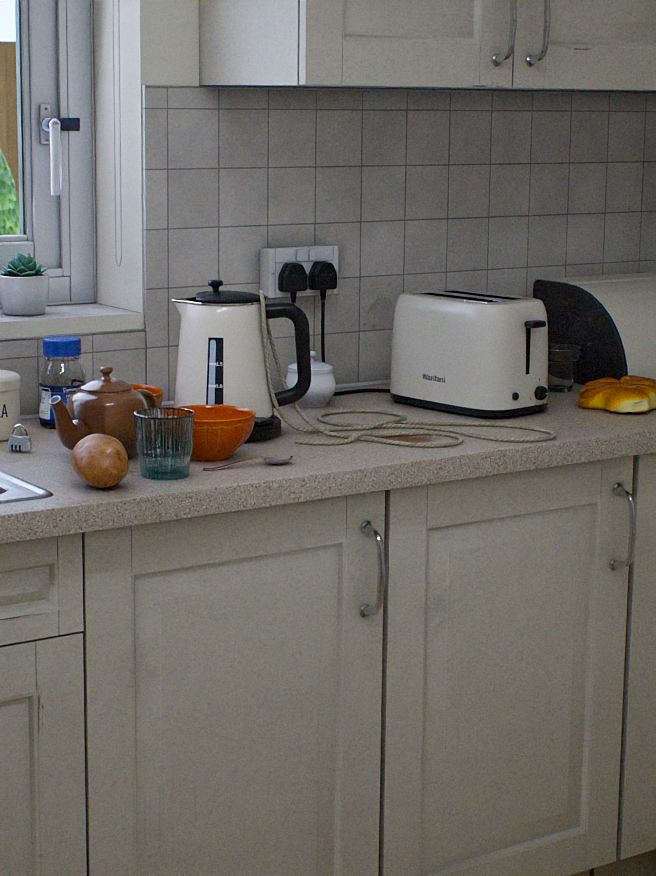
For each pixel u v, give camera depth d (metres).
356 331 3.308
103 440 2.444
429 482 2.671
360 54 2.840
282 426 2.913
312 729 2.673
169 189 3.039
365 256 3.292
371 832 2.770
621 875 3.203
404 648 2.748
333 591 2.662
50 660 2.402
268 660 2.607
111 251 3.129
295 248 3.161
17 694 2.382
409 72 2.899
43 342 2.859
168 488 2.447
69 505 2.340
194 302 2.765
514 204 3.472
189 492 2.436
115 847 2.508
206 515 2.505
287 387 2.855
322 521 2.621
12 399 2.767
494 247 3.461
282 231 3.181
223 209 3.105
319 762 2.693
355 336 3.308
